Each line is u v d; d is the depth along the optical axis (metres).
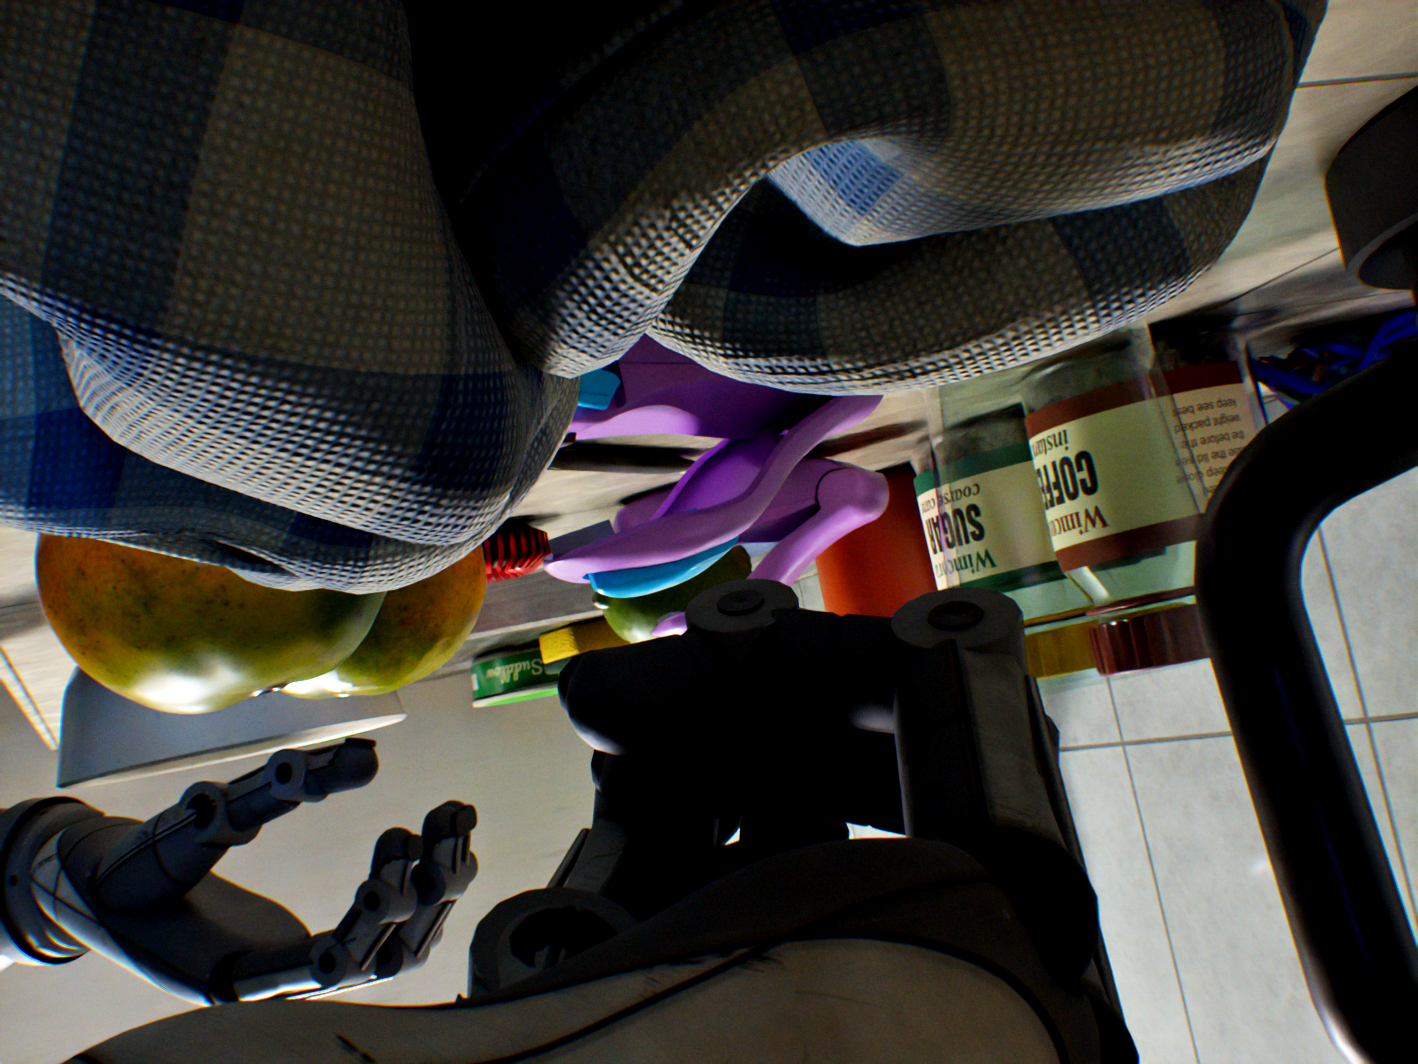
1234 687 0.381
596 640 1.368
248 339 0.184
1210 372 0.555
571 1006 0.148
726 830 0.252
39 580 0.386
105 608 0.372
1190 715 0.938
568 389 0.271
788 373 0.240
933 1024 0.154
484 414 0.207
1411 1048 0.364
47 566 0.382
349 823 1.633
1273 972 0.907
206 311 0.182
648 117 0.192
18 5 0.173
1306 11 0.243
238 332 0.184
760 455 0.416
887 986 0.153
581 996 0.149
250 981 0.607
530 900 0.220
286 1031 0.139
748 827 0.244
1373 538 0.785
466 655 1.482
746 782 0.235
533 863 1.682
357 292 0.188
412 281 0.194
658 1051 0.145
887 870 0.161
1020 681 0.208
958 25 0.182
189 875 0.626
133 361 0.186
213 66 0.175
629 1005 0.148
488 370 0.207
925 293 0.232
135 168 0.177
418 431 0.201
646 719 0.220
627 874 0.228
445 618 0.476
